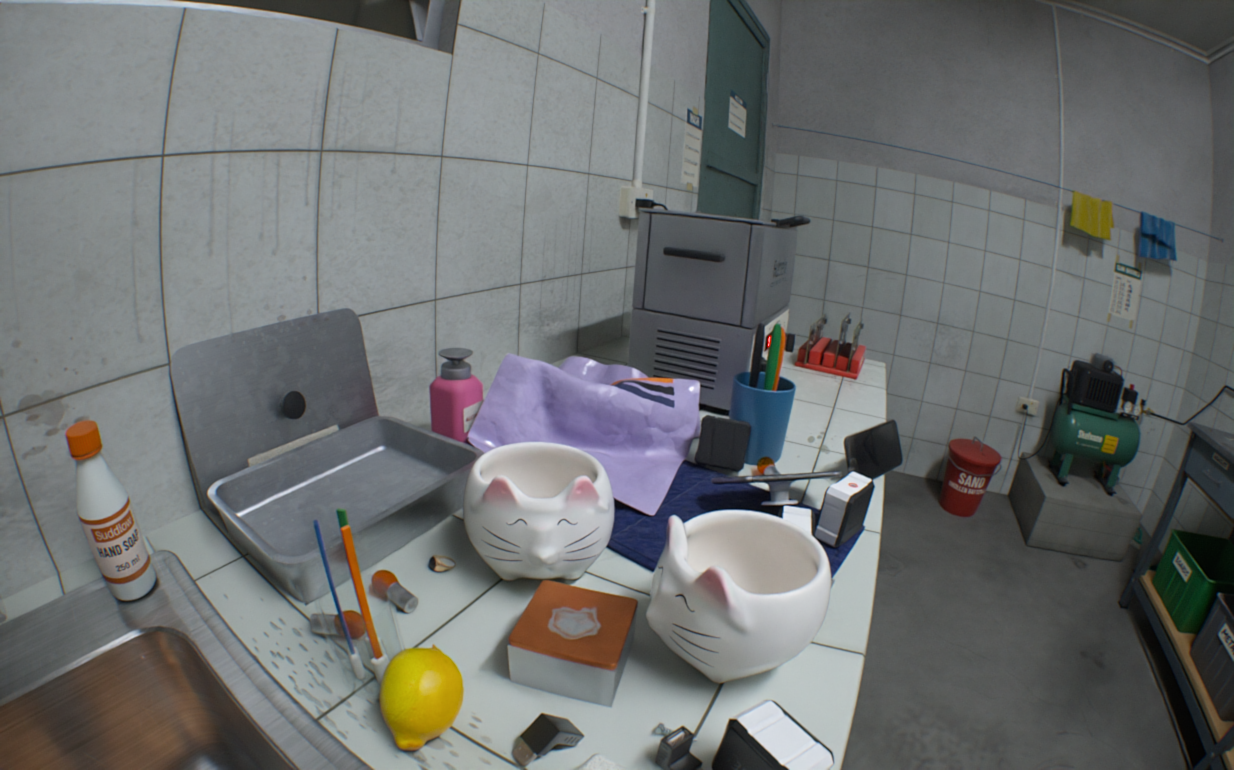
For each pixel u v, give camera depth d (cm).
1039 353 205.9
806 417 85.2
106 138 26.0
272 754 22.3
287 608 33.5
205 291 40.6
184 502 40.6
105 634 22.4
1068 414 178.2
